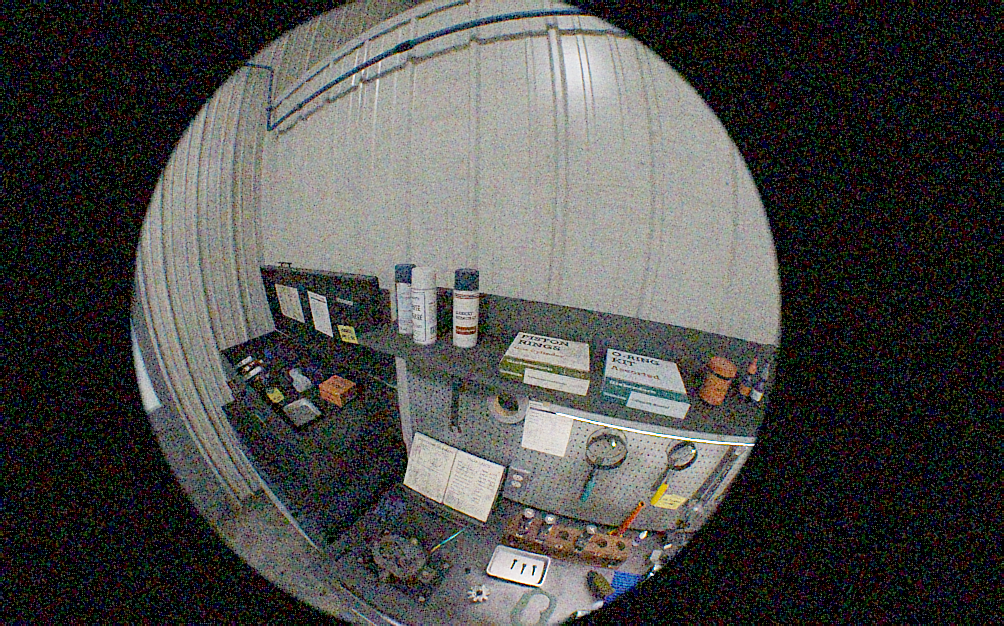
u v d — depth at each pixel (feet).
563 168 1.883
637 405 1.367
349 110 2.794
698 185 1.383
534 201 2.130
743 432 0.924
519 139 2.026
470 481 2.861
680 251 1.623
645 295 1.833
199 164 2.934
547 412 2.425
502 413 2.473
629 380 1.495
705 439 1.141
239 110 3.182
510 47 1.710
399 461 3.857
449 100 2.182
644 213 1.712
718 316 1.548
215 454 3.896
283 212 4.109
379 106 2.581
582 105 1.659
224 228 3.895
